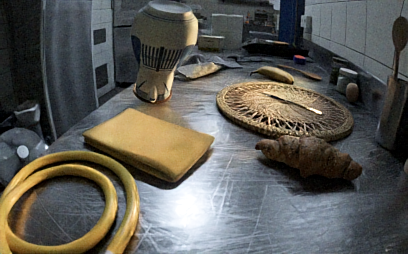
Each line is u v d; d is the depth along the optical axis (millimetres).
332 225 223
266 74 770
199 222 237
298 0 1450
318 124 436
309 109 495
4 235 149
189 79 713
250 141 394
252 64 966
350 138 412
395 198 242
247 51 1295
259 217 244
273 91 606
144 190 277
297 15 1502
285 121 441
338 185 287
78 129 407
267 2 5599
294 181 300
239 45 1356
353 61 722
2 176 897
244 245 210
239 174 314
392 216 213
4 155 952
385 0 432
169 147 323
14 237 157
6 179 883
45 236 183
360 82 633
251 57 1121
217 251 203
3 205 175
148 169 306
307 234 217
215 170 321
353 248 185
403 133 348
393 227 197
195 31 427
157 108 507
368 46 584
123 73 3288
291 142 319
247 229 229
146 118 417
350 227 215
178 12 391
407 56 370
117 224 224
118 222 227
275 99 549
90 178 278
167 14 384
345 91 666
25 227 184
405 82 353
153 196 269
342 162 281
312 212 246
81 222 217
